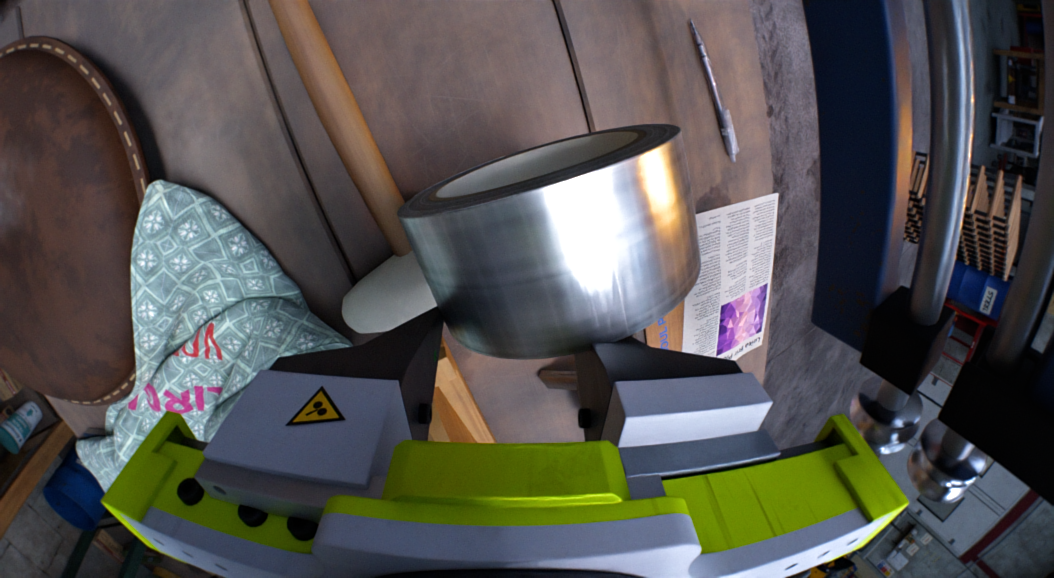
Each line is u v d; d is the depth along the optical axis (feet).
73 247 0.466
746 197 1.163
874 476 0.194
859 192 0.498
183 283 0.681
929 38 0.275
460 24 0.754
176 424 0.232
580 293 0.328
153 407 0.741
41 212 0.413
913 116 5.538
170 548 0.165
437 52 0.766
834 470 0.213
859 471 0.202
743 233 1.209
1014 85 6.571
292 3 0.564
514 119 0.874
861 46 0.377
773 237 1.270
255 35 0.644
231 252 0.715
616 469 0.167
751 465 0.237
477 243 0.323
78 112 0.407
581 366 0.392
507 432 1.231
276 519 0.185
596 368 0.325
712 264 1.210
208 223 0.668
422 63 0.767
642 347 0.337
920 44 4.911
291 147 0.753
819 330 6.661
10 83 0.285
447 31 0.753
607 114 0.930
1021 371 0.264
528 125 0.888
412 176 0.858
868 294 0.542
